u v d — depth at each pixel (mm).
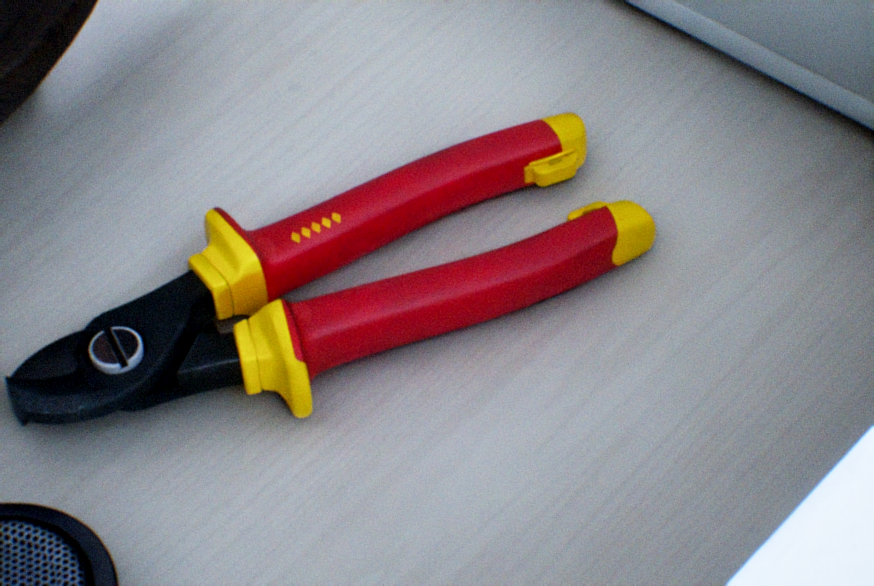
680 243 655
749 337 633
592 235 640
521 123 688
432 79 703
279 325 620
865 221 654
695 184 668
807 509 383
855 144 672
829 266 646
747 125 680
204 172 688
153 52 720
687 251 653
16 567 591
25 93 639
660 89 692
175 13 730
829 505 382
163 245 673
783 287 643
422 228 667
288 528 610
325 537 607
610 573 593
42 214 684
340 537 607
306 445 625
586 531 601
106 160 695
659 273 650
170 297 637
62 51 647
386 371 638
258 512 614
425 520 607
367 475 618
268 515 613
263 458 624
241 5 729
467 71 703
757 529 597
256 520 612
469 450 619
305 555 604
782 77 678
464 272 633
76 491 623
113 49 723
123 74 716
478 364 636
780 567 376
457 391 631
